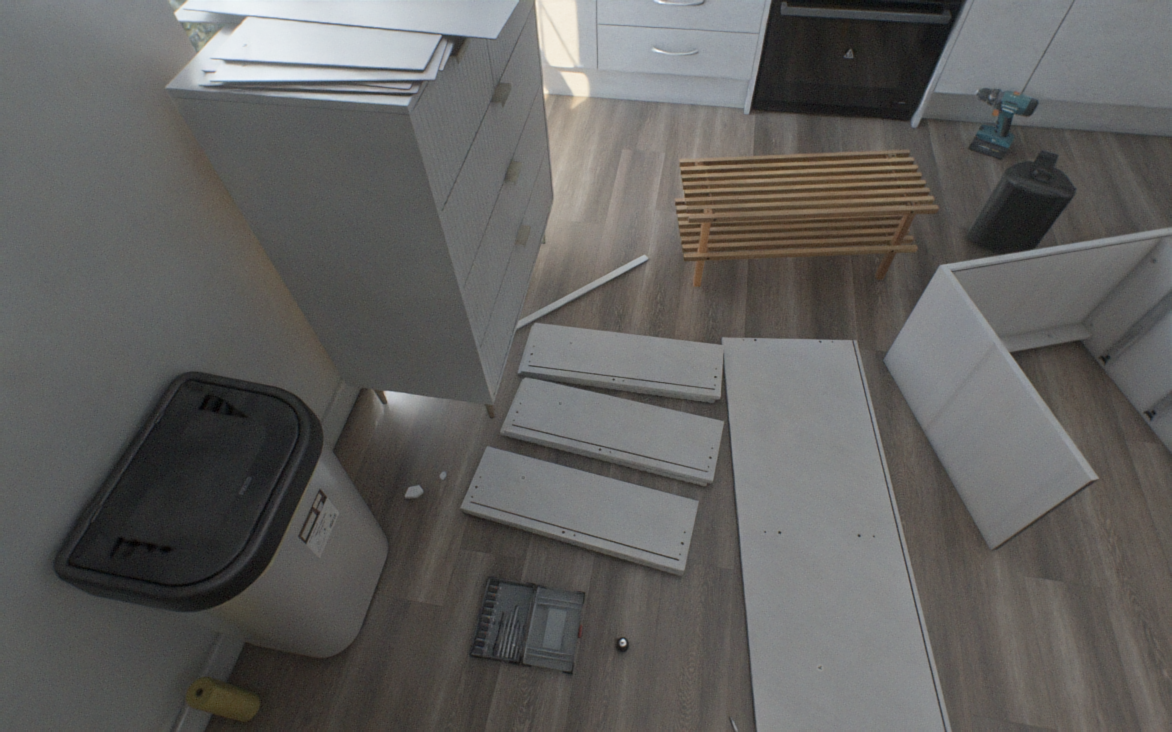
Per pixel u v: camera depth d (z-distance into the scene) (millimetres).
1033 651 1398
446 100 1096
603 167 2416
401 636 1459
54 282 924
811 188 1853
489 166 1378
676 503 1586
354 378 1647
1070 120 2435
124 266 1037
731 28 2316
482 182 1343
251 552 981
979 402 1481
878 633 1414
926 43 2250
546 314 2003
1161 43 2108
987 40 2195
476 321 1419
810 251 1915
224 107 1007
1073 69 2221
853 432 1708
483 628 1450
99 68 951
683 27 2344
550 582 1519
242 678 1418
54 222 913
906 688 1350
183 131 1121
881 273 2018
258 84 981
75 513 1006
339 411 1752
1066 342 1876
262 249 1370
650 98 2651
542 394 1787
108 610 1092
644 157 2443
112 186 997
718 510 1610
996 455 1455
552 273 2105
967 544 1539
